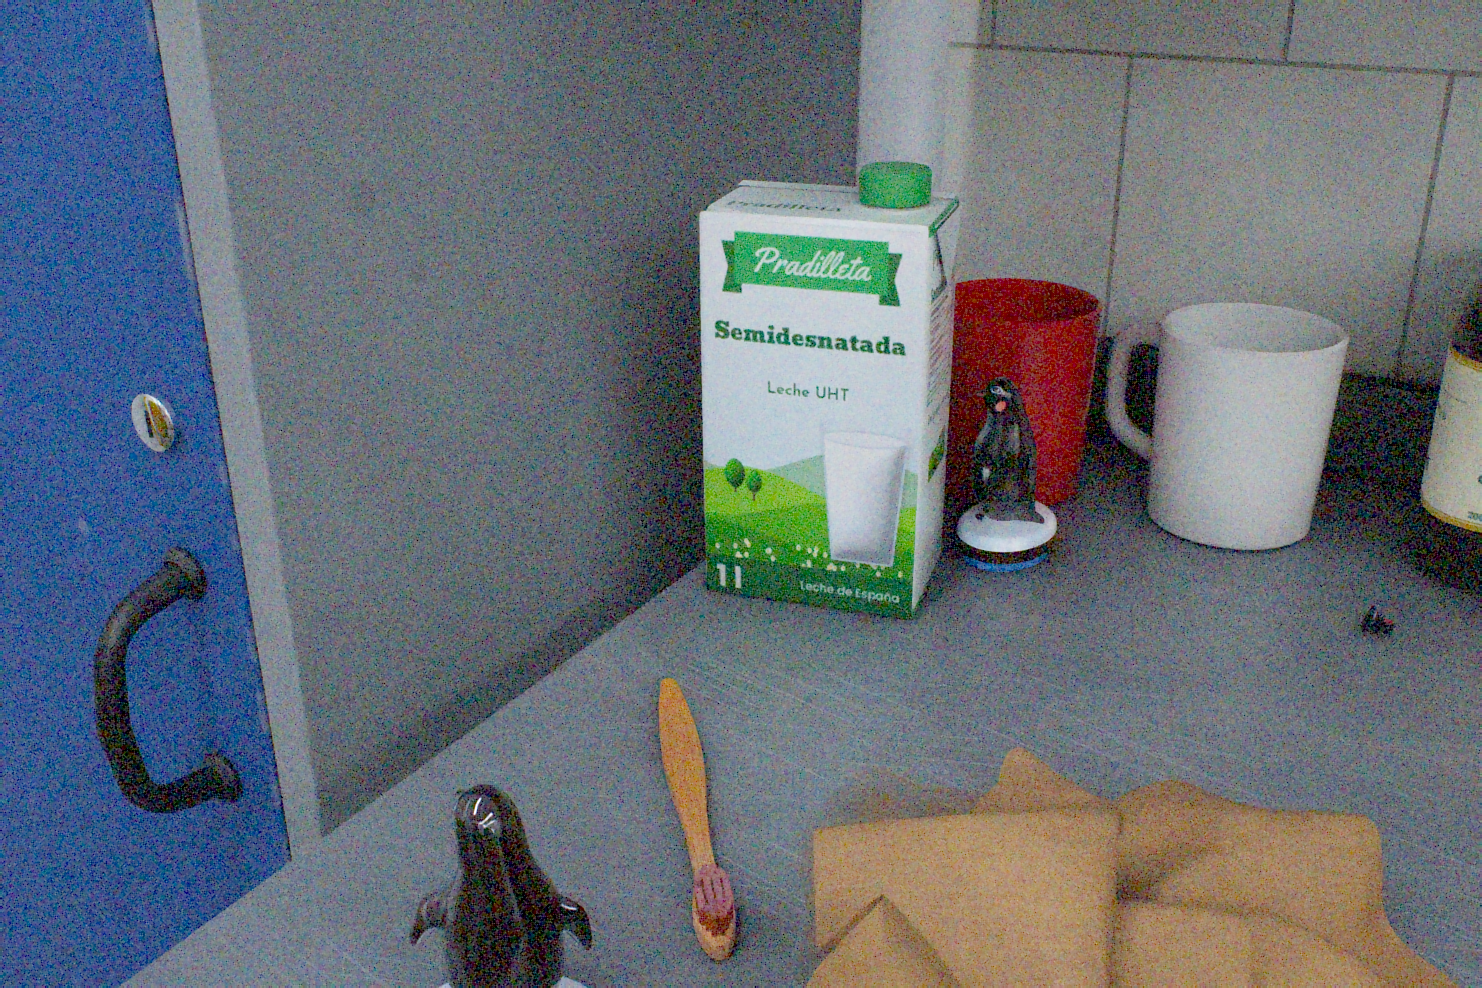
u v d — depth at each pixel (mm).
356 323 509
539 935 350
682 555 744
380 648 554
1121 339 705
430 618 577
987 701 540
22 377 539
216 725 555
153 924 636
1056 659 568
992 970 332
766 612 605
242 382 475
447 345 553
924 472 576
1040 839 349
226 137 445
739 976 406
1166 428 660
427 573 569
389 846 461
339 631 532
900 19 790
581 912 359
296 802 546
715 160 696
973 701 540
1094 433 795
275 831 560
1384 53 670
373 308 515
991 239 800
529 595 633
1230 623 595
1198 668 561
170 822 598
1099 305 685
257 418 479
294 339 485
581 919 359
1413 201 686
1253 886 405
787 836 465
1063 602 612
